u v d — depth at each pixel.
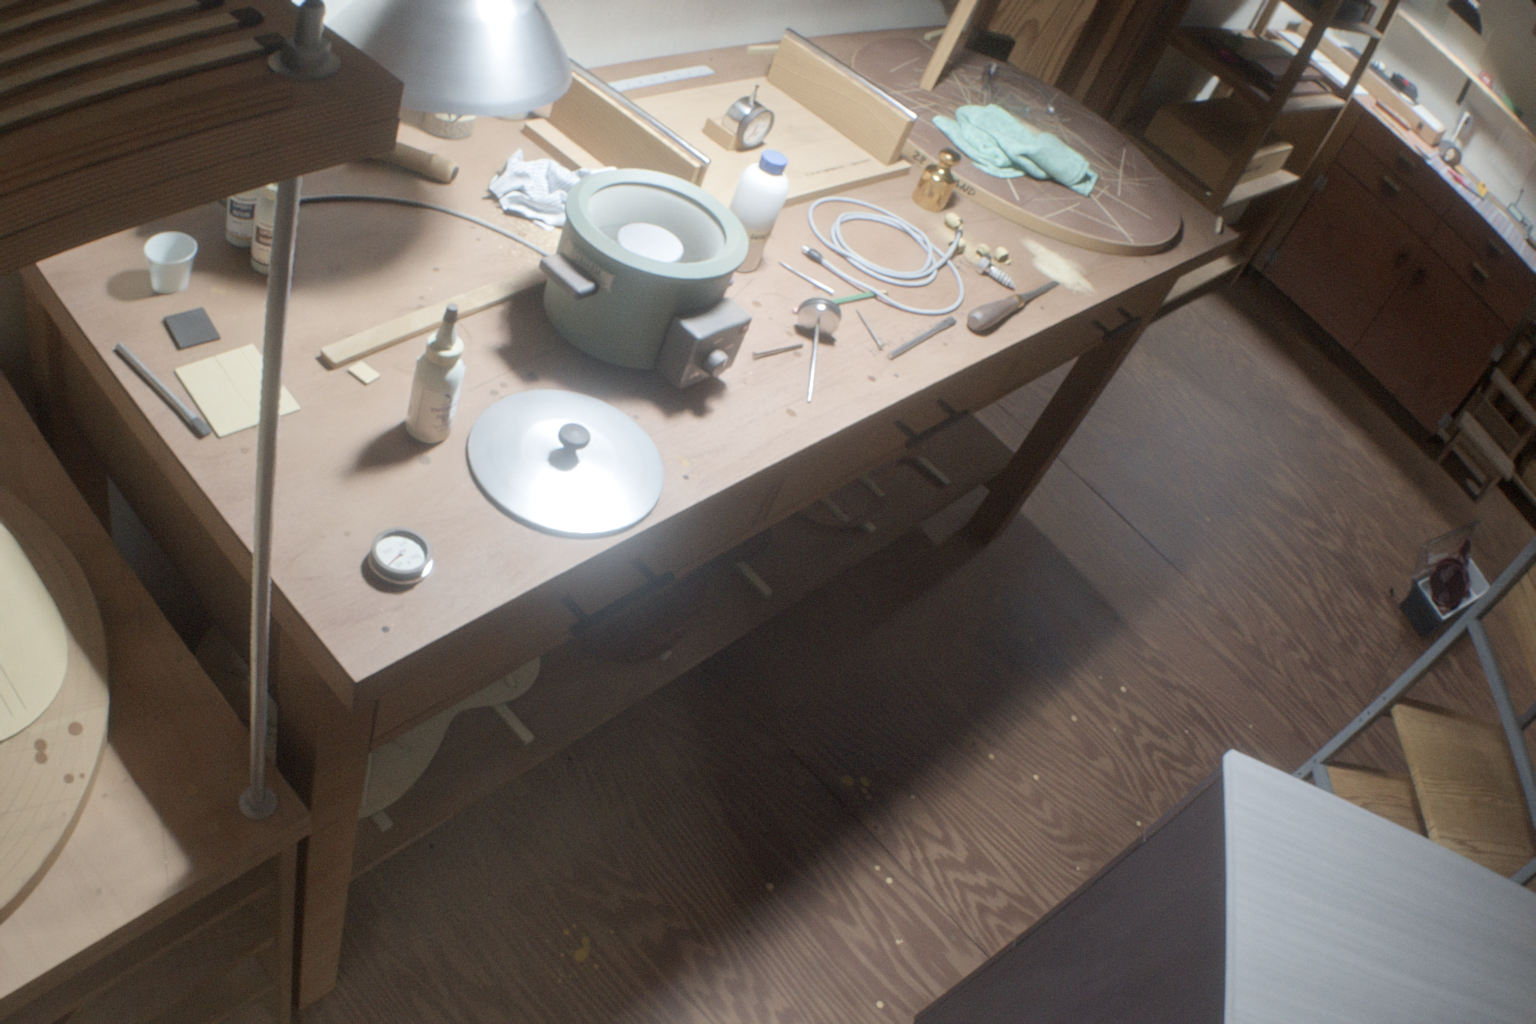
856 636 2.333
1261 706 2.556
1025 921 2.056
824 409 1.259
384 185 1.299
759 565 2.107
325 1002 1.665
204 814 1.016
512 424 1.110
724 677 2.190
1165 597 2.670
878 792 2.133
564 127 1.414
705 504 1.144
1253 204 3.680
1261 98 2.664
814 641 2.297
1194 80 3.252
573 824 1.939
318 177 1.281
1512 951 1.140
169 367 1.058
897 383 1.323
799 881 1.987
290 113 0.472
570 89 1.375
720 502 1.167
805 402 1.258
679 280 1.106
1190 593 2.707
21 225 0.415
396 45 1.010
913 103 1.748
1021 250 1.597
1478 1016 1.068
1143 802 2.289
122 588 1.122
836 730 2.188
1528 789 1.558
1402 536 3.208
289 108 0.471
